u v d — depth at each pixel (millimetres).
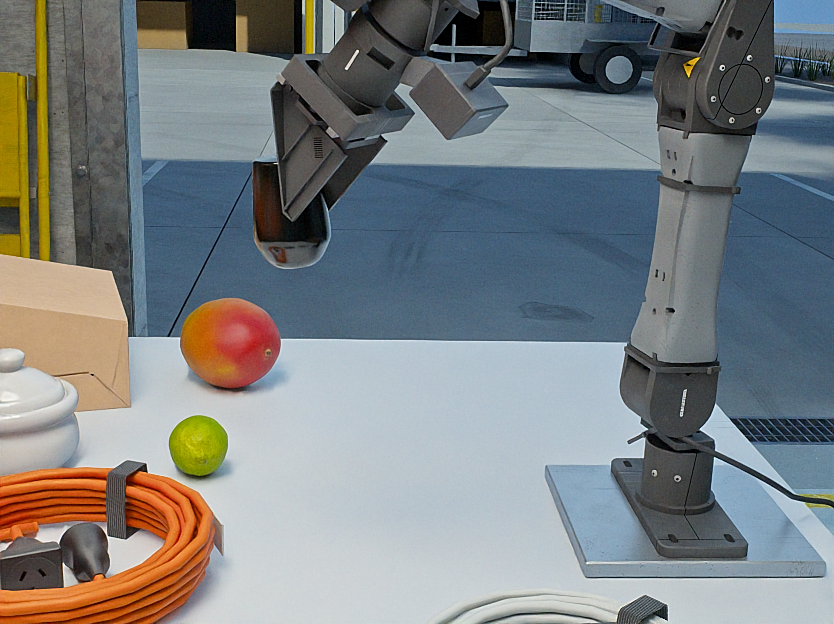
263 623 851
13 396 1056
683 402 969
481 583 918
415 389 1364
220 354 1295
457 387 1376
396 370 1431
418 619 863
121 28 2313
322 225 913
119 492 962
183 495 945
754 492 1069
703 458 988
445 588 909
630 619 800
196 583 876
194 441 1074
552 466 1114
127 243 2405
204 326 1313
